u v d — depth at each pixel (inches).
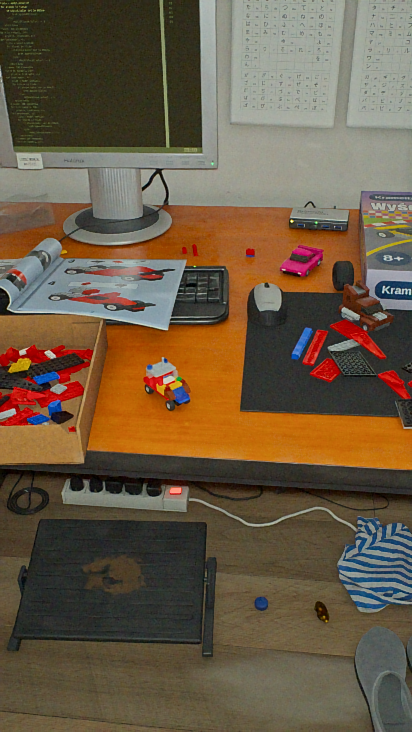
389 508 72.84
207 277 48.75
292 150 60.72
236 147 61.14
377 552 66.34
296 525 71.17
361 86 57.01
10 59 51.81
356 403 37.67
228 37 56.72
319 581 65.31
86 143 54.50
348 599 63.58
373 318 43.33
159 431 36.27
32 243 56.59
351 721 54.21
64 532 64.78
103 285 46.18
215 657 59.03
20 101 53.32
